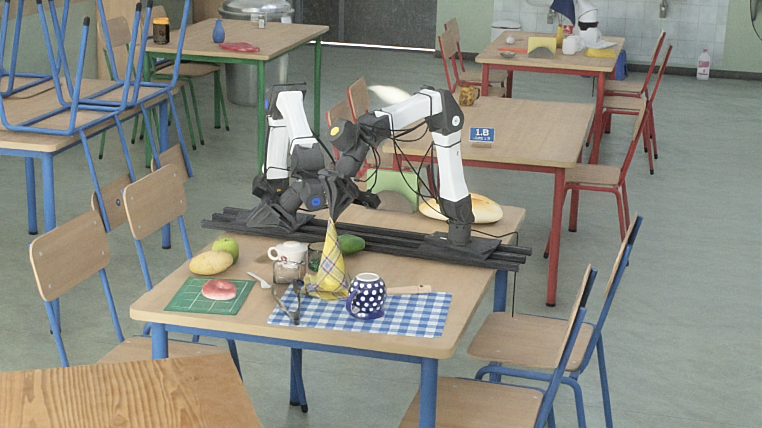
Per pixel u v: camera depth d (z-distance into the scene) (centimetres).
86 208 637.4
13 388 204.2
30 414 195.3
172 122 830.5
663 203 678.3
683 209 668.2
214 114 815.7
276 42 719.7
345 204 312.1
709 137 835.5
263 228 355.6
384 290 297.9
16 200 647.3
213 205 649.2
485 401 326.1
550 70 727.0
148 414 196.6
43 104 517.5
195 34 739.0
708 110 920.9
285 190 358.0
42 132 462.8
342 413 420.2
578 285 548.6
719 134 845.1
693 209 668.8
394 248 344.1
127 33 743.8
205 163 730.7
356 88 596.8
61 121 484.2
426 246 344.3
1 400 199.8
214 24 779.5
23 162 720.6
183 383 208.0
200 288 314.2
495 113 584.1
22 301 510.3
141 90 546.2
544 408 298.9
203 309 300.5
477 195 375.7
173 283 317.9
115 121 494.6
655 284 552.9
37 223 610.9
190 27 764.7
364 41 1153.6
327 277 309.2
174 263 560.6
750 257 593.3
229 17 870.0
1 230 598.7
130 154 745.7
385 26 1144.9
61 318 493.9
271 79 881.6
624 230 569.9
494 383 339.9
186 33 741.6
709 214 660.6
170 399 202.0
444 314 302.5
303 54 1102.0
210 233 603.9
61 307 505.2
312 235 352.9
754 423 422.3
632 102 749.6
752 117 901.6
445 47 756.6
